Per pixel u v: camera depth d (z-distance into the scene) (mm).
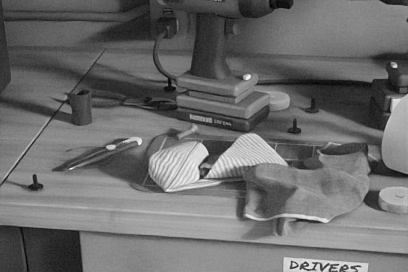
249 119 1309
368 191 1159
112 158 1264
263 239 1125
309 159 1181
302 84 1471
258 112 1329
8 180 1220
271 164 1143
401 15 1515
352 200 1121
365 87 1454
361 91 1440
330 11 1536
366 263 1130
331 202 1105
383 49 1557
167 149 1182
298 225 1098
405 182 1176
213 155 1255
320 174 1133
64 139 1323
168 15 1549
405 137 1125
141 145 1296
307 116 1362
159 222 1141
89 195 1175
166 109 1401
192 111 1343
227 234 1131
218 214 1122
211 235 1137
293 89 1454
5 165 1259
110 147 1265
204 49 1296
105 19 1607
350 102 1403
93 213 1152
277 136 1306
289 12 1552
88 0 1610
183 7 1269
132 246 1185
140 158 1260
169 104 1395
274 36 1583
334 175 1128
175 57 1597
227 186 1177
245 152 1198
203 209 1134
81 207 1151
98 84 1501
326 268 1146
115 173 1225
